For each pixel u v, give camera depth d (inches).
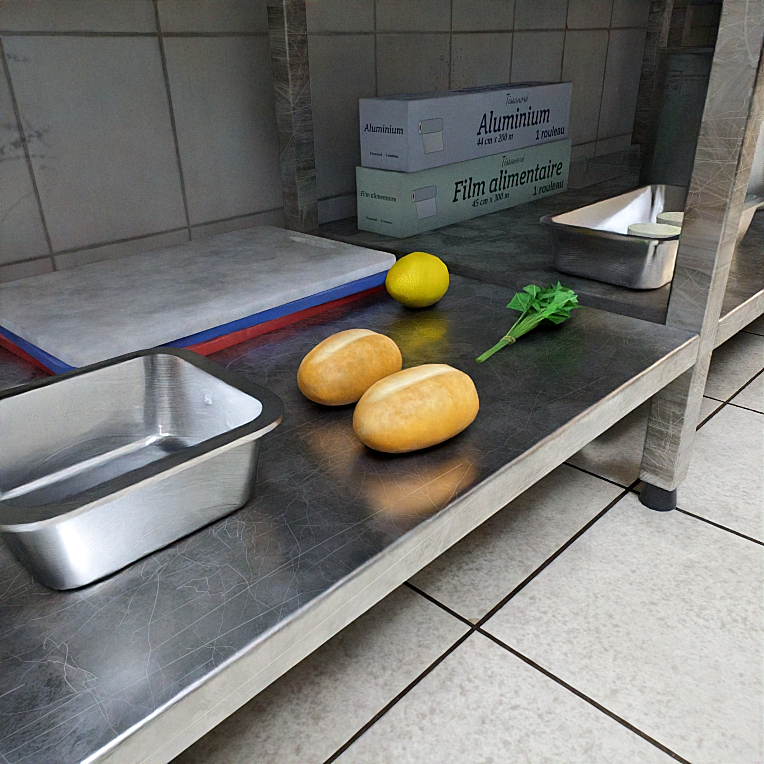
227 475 16.33
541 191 50.50
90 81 34.40
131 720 12.05
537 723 21.74
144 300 27.58
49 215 34.81
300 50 38.53
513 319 28.88
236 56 39.56
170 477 15.10
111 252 37.61
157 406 20.16
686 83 43.74
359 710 22.25
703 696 22.56
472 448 19.77
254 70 40.62
